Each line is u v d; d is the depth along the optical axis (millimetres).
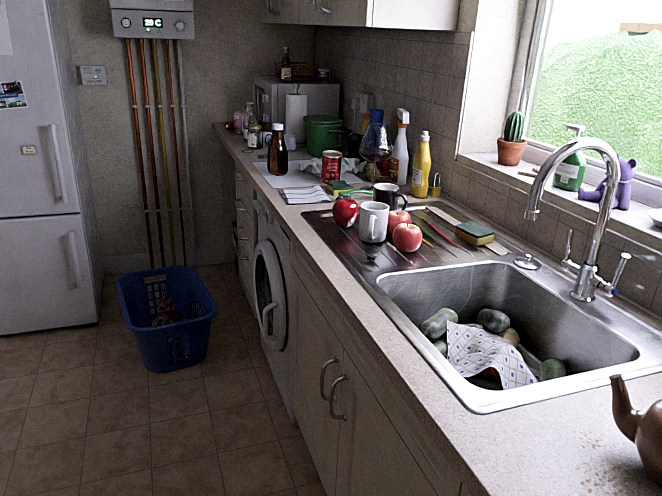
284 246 1810
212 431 1959
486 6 1549
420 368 881
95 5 2558
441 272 1262
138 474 1761
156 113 2847
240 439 1927
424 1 1582
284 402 2078
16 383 2170
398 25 1584
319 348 1455
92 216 2752
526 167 1574
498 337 1204
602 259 1191
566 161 1337
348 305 1073
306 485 1745
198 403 2099
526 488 657
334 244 1362
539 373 1124
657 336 1001
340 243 1373
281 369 2064
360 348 1164
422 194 1761
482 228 1429
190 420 2008
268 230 2036
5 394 2105
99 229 2989
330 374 1395
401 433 978
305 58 3001
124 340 2489
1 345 2413
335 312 1309
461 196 1709
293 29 2915
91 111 2736
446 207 1683
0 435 1899
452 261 1291
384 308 1058
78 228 2340
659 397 834
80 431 1933
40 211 2259
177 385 2197
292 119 2403
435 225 1542
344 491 1360
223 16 2769
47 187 2230
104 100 2736
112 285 2994
